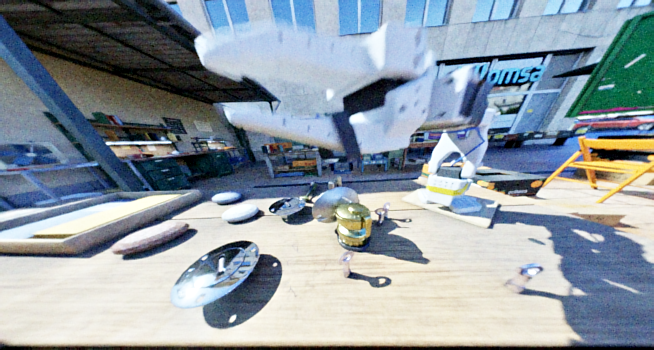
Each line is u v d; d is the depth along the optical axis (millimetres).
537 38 4127
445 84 69
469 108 80
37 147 1519
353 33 4122
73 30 1427
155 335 124
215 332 124
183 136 3088
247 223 292
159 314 140
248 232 262
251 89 2837
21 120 1452
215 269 156
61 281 184
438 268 169
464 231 228
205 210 366
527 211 271
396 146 79
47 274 197
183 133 3084
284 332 121
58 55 1674
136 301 154
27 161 1399
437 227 242
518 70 4495
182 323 131
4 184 1349
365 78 59
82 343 123
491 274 158
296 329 122
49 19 1231
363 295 145
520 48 4237
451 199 248
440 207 292
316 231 252
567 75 2295
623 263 160
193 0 3876
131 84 2321
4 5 1161
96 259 219
